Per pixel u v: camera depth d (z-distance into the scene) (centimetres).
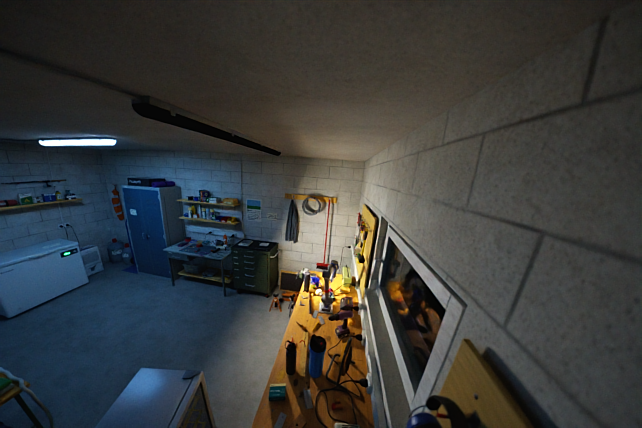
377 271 149.5
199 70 44.3
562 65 24.3
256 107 71.5
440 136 61.9
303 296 196.7
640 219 16.1
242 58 38.9
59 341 186.2
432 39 28.9
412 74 40.3
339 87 50.3
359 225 206.1
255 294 320.4
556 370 22.0
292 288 333.4
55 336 190.8
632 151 17.0
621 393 15.7
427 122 72.6
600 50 19.6
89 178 319.7
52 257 240.9
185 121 79.2
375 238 151.3
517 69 32.5
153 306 265.4
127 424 81.8
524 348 27.0
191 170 318.9
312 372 113.9
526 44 26.2
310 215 295.6
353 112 69.8
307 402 101.0
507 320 30.9
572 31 22.0
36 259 222.7
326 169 289.8
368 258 154.6
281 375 115.1
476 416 29.8
